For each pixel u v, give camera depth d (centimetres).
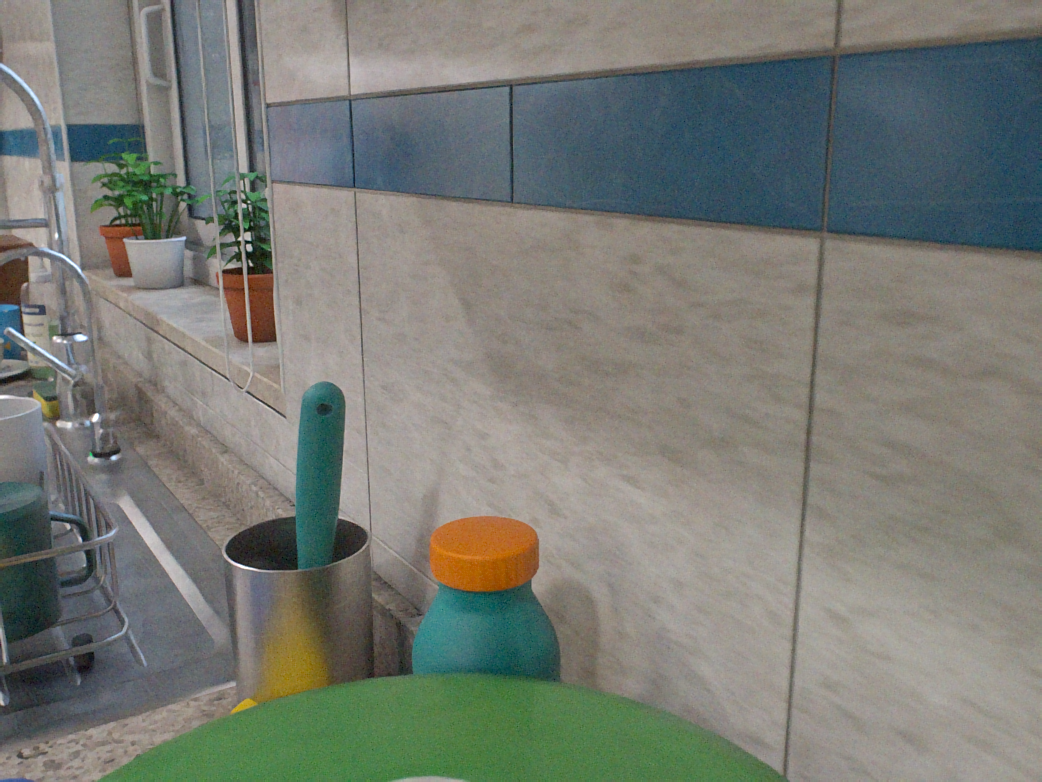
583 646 50.5
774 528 37.9
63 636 74.8
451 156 54.9
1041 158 27.3
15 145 216.6
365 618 61.0
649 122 40.7
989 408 29.6
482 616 42.5
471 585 41.9
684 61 38.5
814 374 35.4
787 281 35.6
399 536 68.6
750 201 36.6
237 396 97.5
